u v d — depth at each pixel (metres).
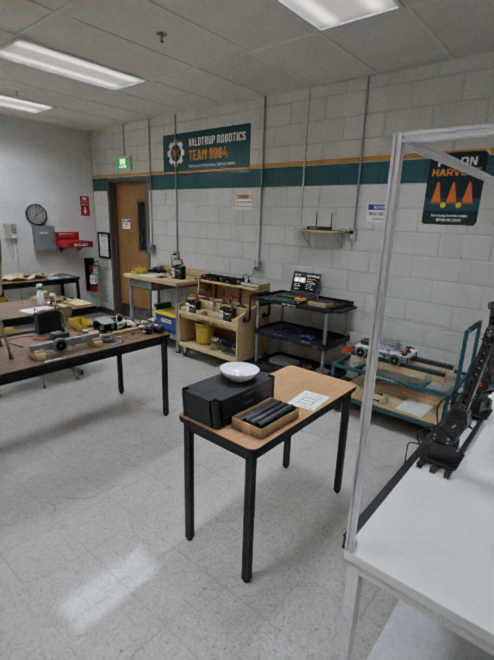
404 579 1.052
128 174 6.008
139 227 6.271
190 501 2.124
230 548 2.157
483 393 1.913
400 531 1.215
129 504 2.458
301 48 3.078
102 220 6.663
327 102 3.886
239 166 4.684
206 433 1.879
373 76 3.577
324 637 1.713
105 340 3.057
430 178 3.439
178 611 1.804
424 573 1.072
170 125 5.269
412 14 2.512
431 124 3.362
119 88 4.181
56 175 6.184
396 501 1.346
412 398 3.613
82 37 3.016
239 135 4.602
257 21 2.679
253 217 4.699
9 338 3.094
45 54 3.362
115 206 6.510
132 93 4.372
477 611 0.971
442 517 1.279
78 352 2.837
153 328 3.372
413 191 3.546
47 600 1.834
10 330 4.504
